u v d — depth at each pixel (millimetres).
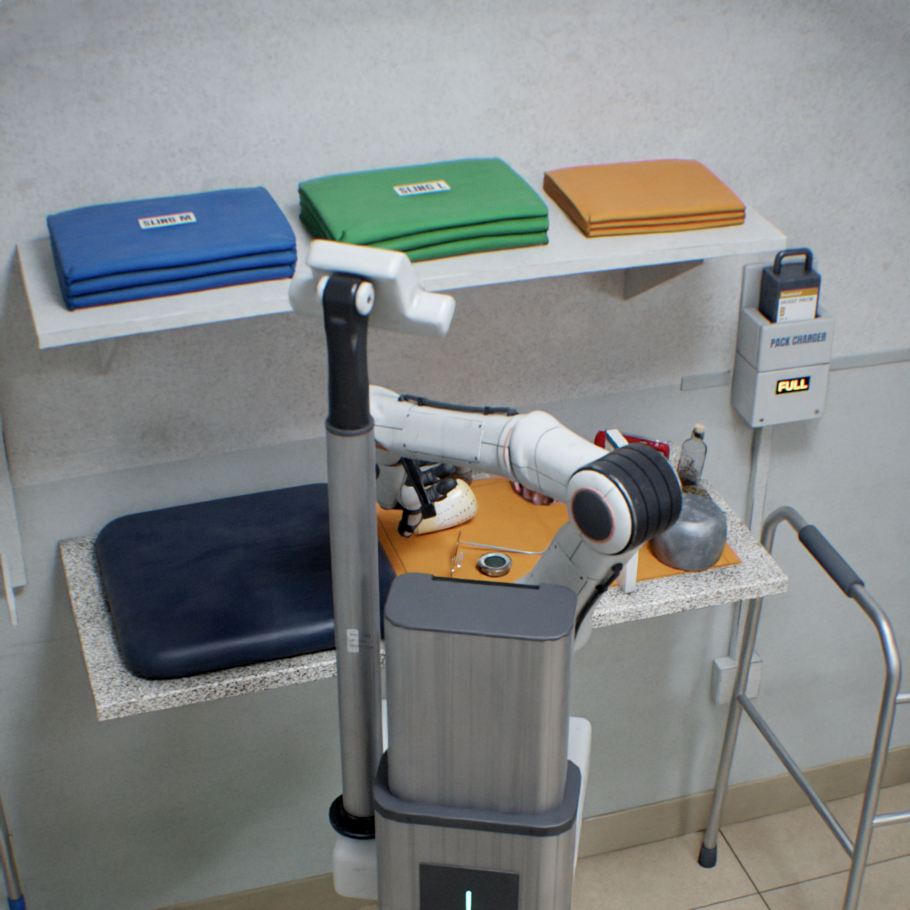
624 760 3174
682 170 2346
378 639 1966
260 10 2146
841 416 2847
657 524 1794
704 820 3330
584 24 2292
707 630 3044
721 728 3203
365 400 1771
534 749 1835
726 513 2588
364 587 1904
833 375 2790
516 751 1841
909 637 3217
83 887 2953
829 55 2431
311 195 2205
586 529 1806
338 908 3163
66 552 2500
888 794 3432
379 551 2423
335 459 1805
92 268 2030
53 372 2366
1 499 2437
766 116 2463
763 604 3048
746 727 3223
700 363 2696
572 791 1924
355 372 1743
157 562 2392
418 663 1787
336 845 2106
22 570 2518
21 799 2797
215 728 2835
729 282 2621
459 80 2290
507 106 2334
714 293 2625
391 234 2120
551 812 1896
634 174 2338
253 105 2223
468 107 2318
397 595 1801
